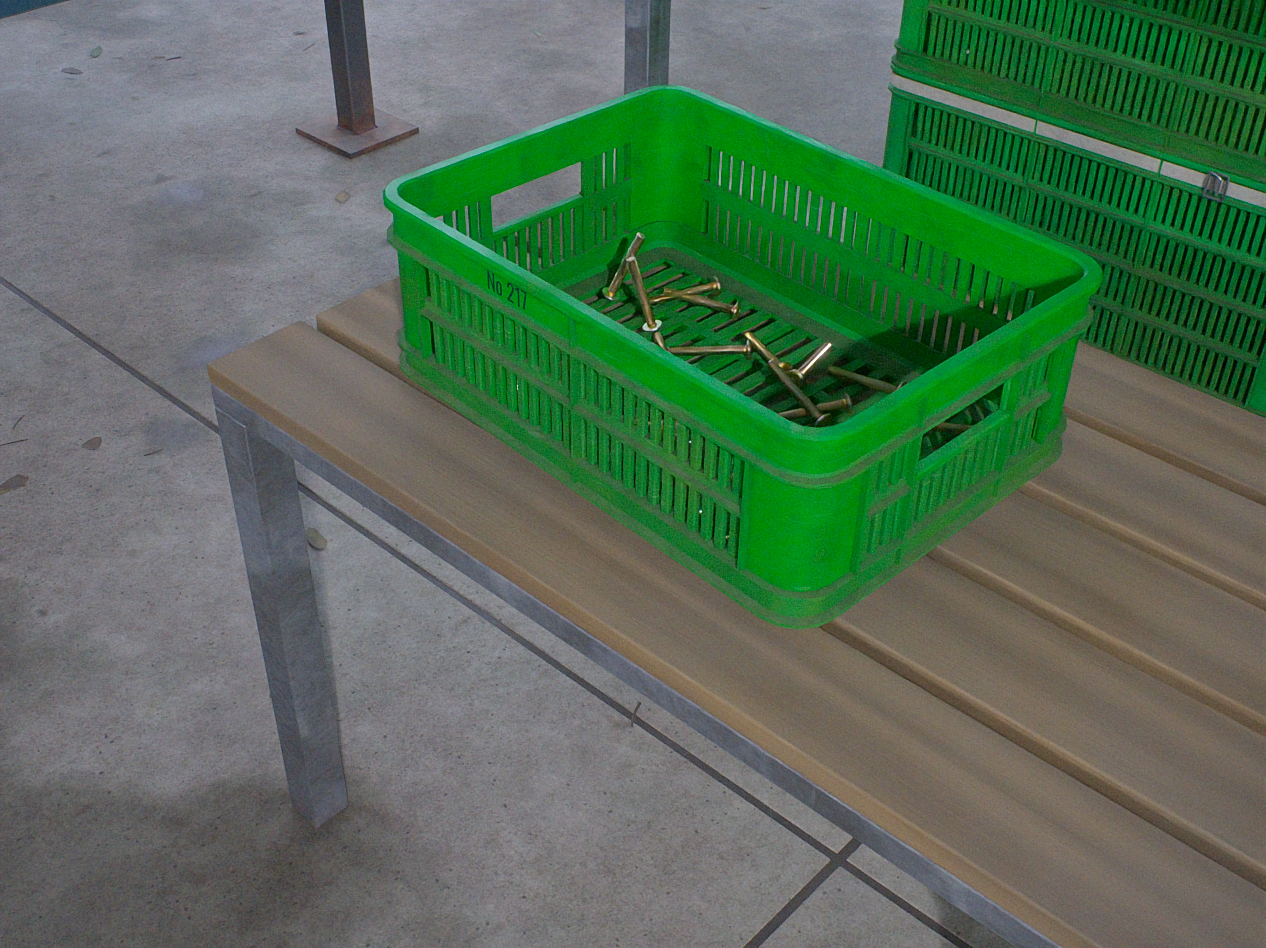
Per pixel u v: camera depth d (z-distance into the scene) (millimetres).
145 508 1803
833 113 2788
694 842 1409
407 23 3130
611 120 1144
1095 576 939
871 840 807
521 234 1133
